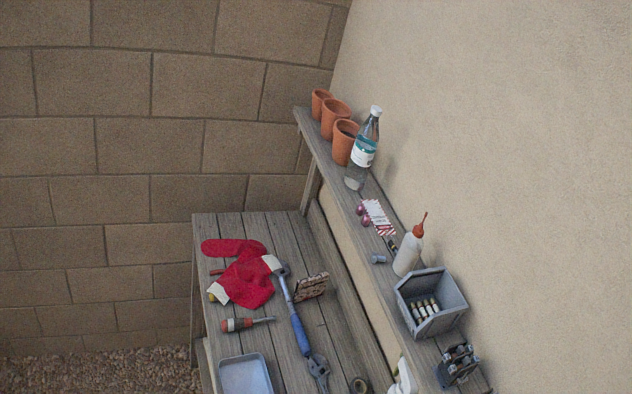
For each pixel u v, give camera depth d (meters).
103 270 1.488
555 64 0.617
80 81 1.048
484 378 0.765
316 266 1.422
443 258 0.914
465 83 0.830
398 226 1.034
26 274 1.322
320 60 1.373
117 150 1.235
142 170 1.321
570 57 0.587
